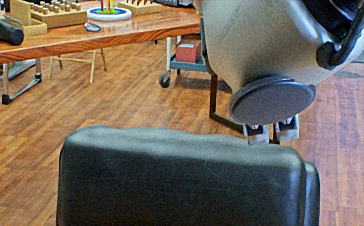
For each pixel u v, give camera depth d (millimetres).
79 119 4467
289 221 1147
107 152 1198
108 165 1195
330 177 3706
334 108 4840
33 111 4590
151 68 5716
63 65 5720
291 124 593
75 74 5473
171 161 1177
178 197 1172
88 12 3369
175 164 1175
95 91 5058
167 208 1177
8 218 3161
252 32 349
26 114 4529
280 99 370
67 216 1215
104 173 1196
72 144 1212
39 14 3099
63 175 1219
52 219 3162
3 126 4302
